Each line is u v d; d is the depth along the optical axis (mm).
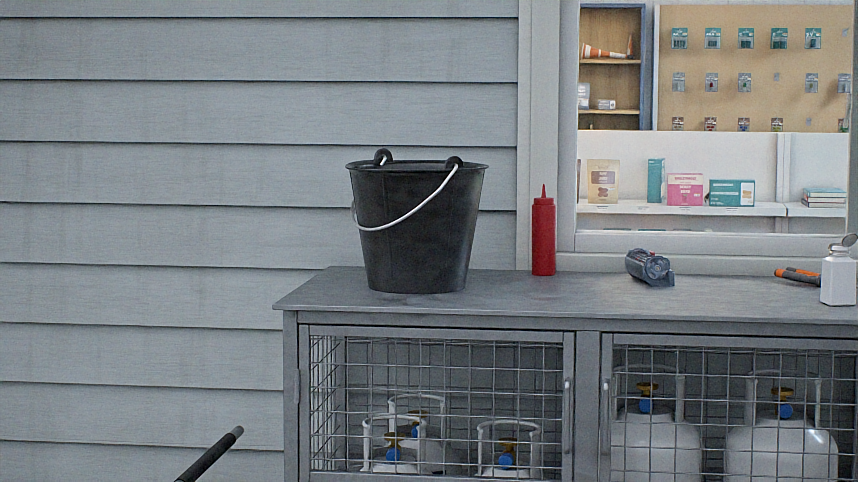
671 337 3130
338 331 3221
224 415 3894
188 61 3800
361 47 3742
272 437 3879
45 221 3901
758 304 3221
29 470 3980
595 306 3188
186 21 3798
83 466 3961
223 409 3894
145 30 3812
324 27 3753
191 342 3887
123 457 3946
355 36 3743
